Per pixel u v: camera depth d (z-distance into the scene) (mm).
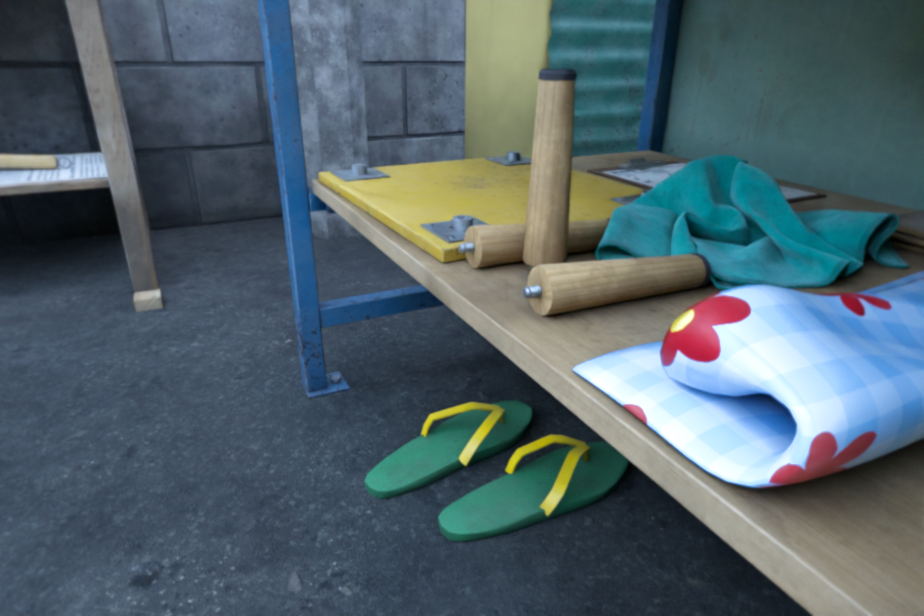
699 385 288
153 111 1518
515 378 946
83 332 1070
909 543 228
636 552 630
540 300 404
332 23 1391
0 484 713
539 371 357
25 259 1402
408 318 1141
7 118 1397
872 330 301
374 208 610
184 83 1526
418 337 1070
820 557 221
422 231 536
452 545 635
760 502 246
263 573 600
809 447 226
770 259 488
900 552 223
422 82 1794
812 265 478
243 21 1533
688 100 960
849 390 237
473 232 480
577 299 399
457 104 1869
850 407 232
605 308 419
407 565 610
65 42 1393
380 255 1464
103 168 1248
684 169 566
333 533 648
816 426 227
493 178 740
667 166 868
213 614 557
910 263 512
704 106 935
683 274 433
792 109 812
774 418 290
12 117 1400
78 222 1534
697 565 616
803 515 240
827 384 237
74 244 1505
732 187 546
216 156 1620
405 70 1762
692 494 262
